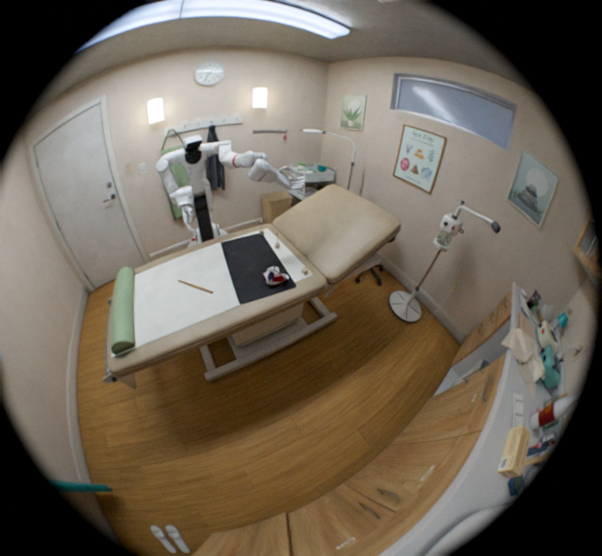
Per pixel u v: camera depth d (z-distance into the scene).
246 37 0.653
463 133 0.718
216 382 1.168
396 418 0.988
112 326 0.593
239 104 1.355
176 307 0.785
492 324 0.827
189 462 0.725
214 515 0.470
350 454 0.842
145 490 0.452
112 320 0.613
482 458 0.164
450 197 1.116
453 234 0.942
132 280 0.847
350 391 1.166
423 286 1.698
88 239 1.267
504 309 0.744
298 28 0.540
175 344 0.660
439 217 1.293
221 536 0.298
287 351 1.384
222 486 0.648
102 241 1.413
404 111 1.092
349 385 1.199
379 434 0.921
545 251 0.425
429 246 1.498
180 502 0.481
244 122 1.536
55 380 0.544
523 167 0.390
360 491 0.464
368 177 1.822
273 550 0.185
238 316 0.782
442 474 0.242
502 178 0.609
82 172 0.835
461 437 0.333
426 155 1.126
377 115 1.303
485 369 0.551
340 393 1.159
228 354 1.332
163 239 1.928
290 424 1.004
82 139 0.625
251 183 2.115
